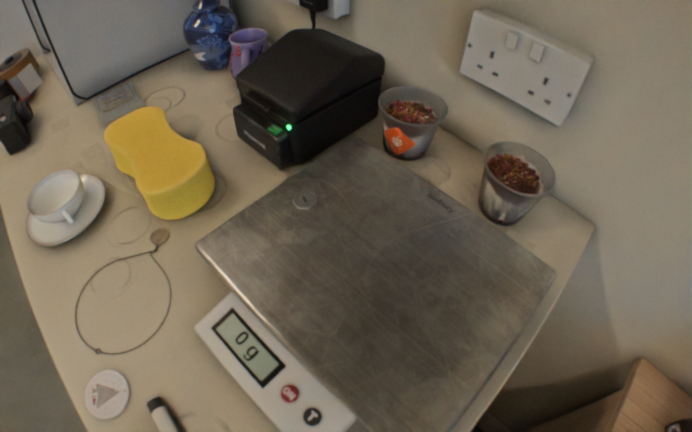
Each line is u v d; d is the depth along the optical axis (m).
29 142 0.548
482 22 0.388
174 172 0.417
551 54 0.351
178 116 0.579
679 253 0.374
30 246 0.414
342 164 0.453
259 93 0.458
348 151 0.468
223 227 0.391
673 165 0.334
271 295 0.344
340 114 0.494
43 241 0.404
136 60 0.651
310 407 0.299
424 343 0.318
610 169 0.400
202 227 0.441
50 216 0.391
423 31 0.490
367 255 0.374
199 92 0.622
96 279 0.390
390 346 0.316
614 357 0.543
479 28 0.395
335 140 0.521
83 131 0.561
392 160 0.460
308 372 0.315
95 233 0.431
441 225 0.399
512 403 0.878
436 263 0.369
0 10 0.641
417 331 0.325
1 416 0.990
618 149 0.379
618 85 0.340
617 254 0.451
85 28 0.537
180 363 0.338
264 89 0.454
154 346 0.347
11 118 0.503
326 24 0.615
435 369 0.303
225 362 0.325
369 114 0.546
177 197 0.419
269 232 0.389
